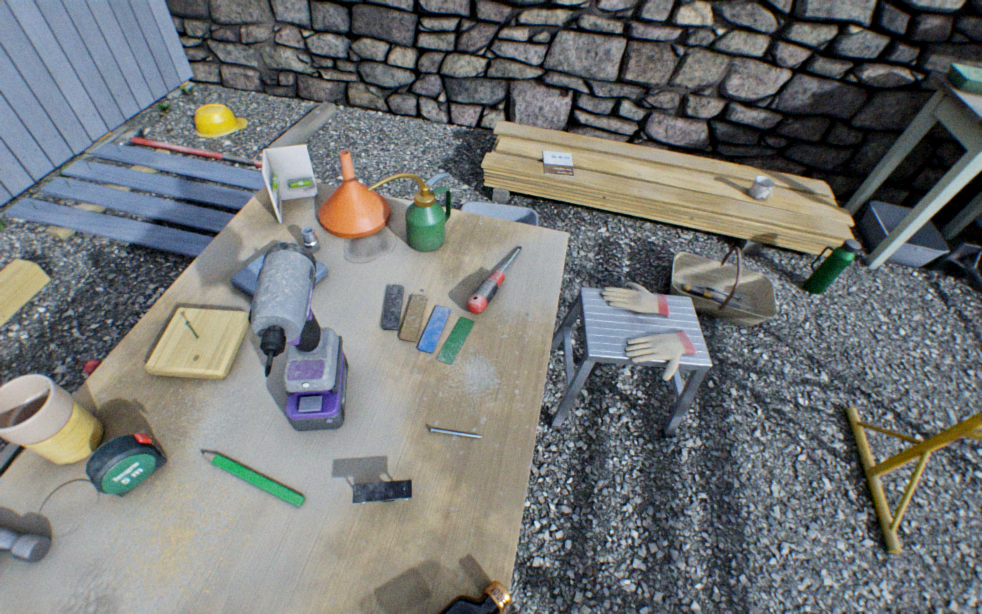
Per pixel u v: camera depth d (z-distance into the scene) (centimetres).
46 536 52.9
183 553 53.0
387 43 254.6
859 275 212.0
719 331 184.2
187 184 216.4
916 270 217.5
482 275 86.1
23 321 167.2
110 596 49.6
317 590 51.6
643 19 213.8
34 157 210.3
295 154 90.2
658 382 166.6
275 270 49.5
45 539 51.2
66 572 50.7
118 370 68.4
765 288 191.4
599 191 213.4
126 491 56.2
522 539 129.1
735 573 125.7
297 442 63.0
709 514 136.7
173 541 53.7
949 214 242.7
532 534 130.7
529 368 73.2
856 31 193.7
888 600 122.1
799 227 202.5
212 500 57.1
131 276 184.0
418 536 56.1
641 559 127.1
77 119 226.5
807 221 205.7
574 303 145.9
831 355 179.4
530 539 129.7
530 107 260.7
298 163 91.8
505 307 81.3
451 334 76.6
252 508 56.9
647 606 119.8
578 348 173.6
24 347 159.5
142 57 254.0
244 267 83.9
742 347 179.6
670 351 124.6
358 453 62.5
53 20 203.9
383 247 89.5
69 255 190.7
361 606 50.8
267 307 46.6
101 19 225.6
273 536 55.0
